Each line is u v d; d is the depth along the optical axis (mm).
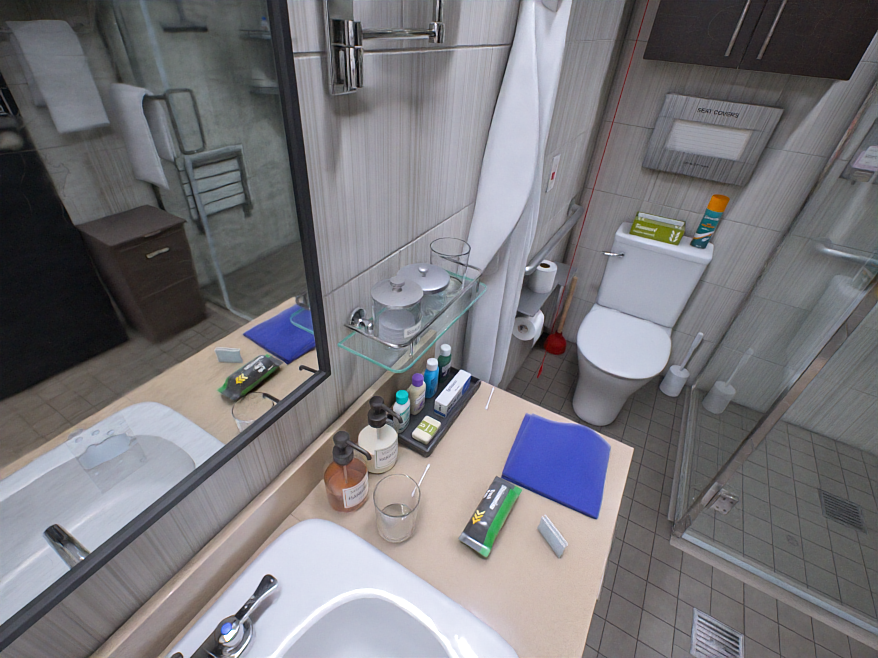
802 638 1356
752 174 1698
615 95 1803
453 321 727
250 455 596
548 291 1647
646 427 2028
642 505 1696
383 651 650
